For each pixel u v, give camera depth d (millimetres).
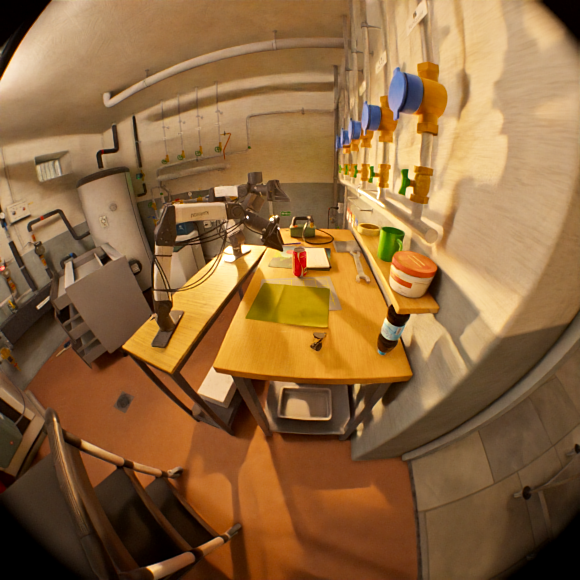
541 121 76
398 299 395
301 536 457
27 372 790
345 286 784
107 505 230
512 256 177
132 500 292
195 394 627
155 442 825
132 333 1407
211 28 544
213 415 746
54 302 777
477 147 209
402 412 455
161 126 1623
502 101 121
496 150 170
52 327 1237
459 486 500
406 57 310
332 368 472
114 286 1202
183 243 545
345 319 625
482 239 240
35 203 938
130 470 401
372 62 550
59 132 895
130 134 1641
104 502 234
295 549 394
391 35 322
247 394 598
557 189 87
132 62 595
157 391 1150
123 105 1144
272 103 1509
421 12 98
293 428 871
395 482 648
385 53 264
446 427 454
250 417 1066
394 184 604
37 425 464
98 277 1068
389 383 489
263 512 571
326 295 732
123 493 301
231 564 295
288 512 575
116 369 1242
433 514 421
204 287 906
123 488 318
